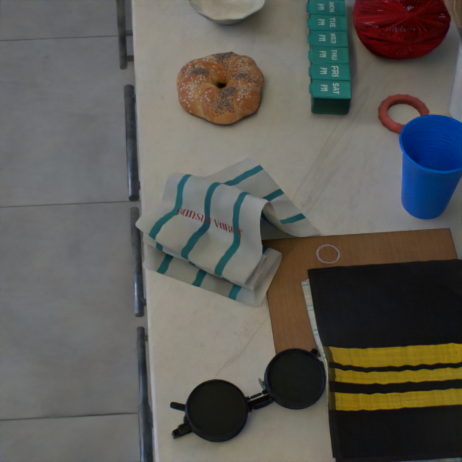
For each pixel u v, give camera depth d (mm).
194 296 1054
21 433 1931
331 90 1177
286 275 1065
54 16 2534
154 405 987
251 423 979
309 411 988
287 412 986
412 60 1244
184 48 1244
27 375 1997
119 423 1948
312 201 1124
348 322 1026
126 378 2000
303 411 987
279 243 1087
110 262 2145
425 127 1087
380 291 1047
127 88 1356
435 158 1113
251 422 980
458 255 1091
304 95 1208
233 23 1265
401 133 1065
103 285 2114
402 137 1066
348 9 1289
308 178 1141
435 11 1246
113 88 2409
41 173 2267
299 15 1281
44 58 2455
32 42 2483
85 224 2196
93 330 2056
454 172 1041
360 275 1057
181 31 1260
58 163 2283
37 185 2249
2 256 2146
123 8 1670
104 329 2058
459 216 1119
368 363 1003
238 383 1002
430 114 1081
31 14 2536
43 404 1965
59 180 2258
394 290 1048
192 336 1029
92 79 2422
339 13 1247
